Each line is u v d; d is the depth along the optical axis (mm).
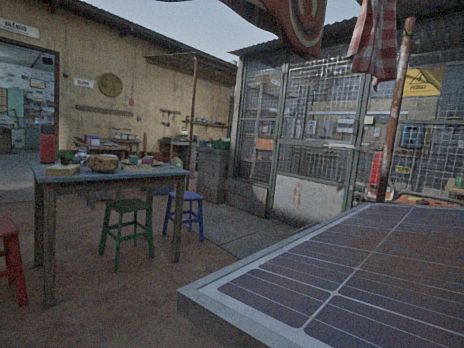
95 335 1132
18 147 7375
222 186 3502
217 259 1933
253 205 3131
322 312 291
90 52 3913
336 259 452
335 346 235
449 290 324
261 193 3033
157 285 1539
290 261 455
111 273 1618
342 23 2113
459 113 3096
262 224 2810
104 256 1819
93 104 4055
